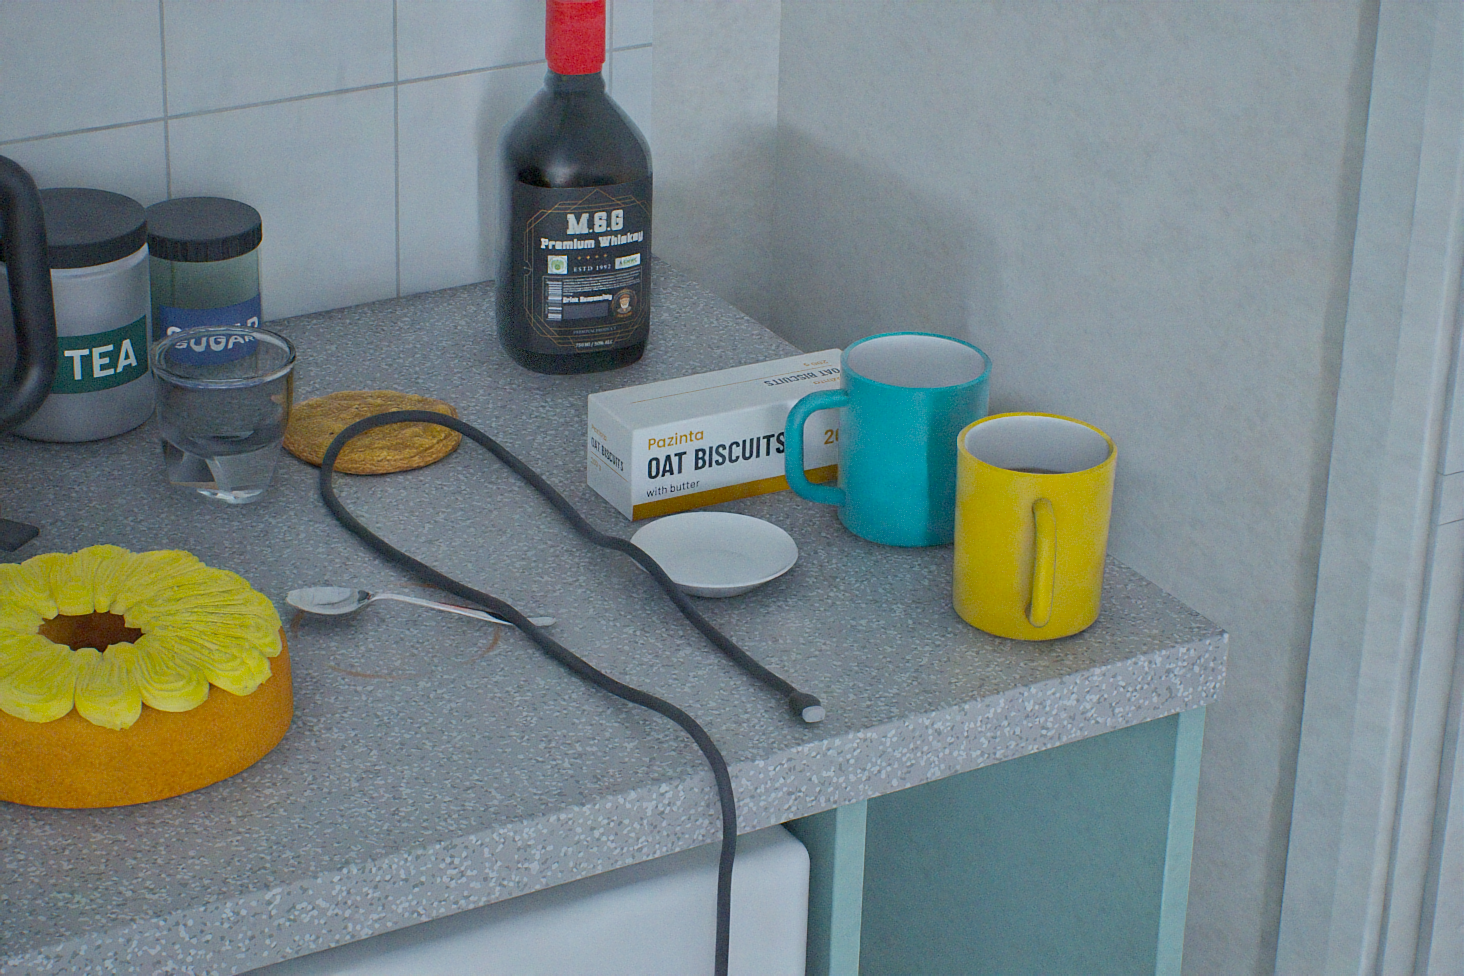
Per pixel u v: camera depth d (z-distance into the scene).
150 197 2.111
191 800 1.651
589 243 2.079
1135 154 1.999
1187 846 1.902
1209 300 1.966
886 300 2.260
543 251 2.078
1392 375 1.817
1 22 2.020
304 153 2.154
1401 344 1.807
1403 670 1.871
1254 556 1.975
